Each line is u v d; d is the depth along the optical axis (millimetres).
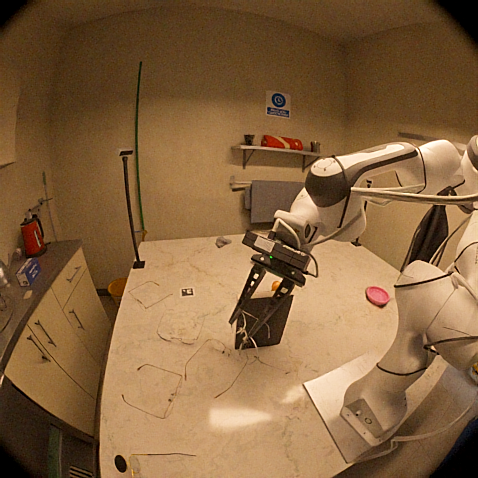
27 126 729
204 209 1736
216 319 652
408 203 1156
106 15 664
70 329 771
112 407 306
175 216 1696
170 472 181
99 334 1118
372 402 249
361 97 1355
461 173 197
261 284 843
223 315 671
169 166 1511
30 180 915
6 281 519
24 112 636
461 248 182
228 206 1778
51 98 910
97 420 662
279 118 1544
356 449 192
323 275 900
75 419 455
